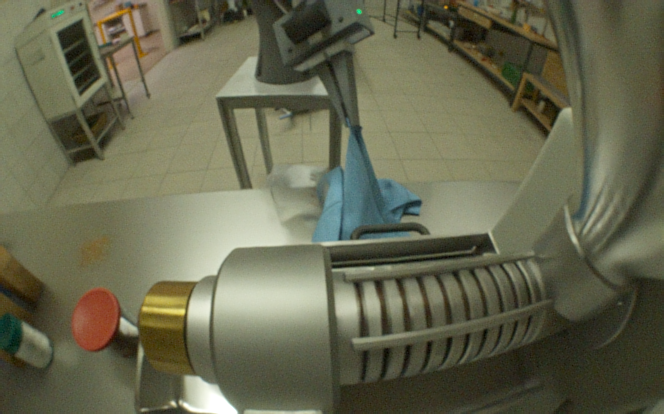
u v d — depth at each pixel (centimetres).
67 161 188.9
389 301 10.4
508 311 9.9
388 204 50.7
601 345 9.9
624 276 6.6
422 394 14.7
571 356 13.5
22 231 47.6
